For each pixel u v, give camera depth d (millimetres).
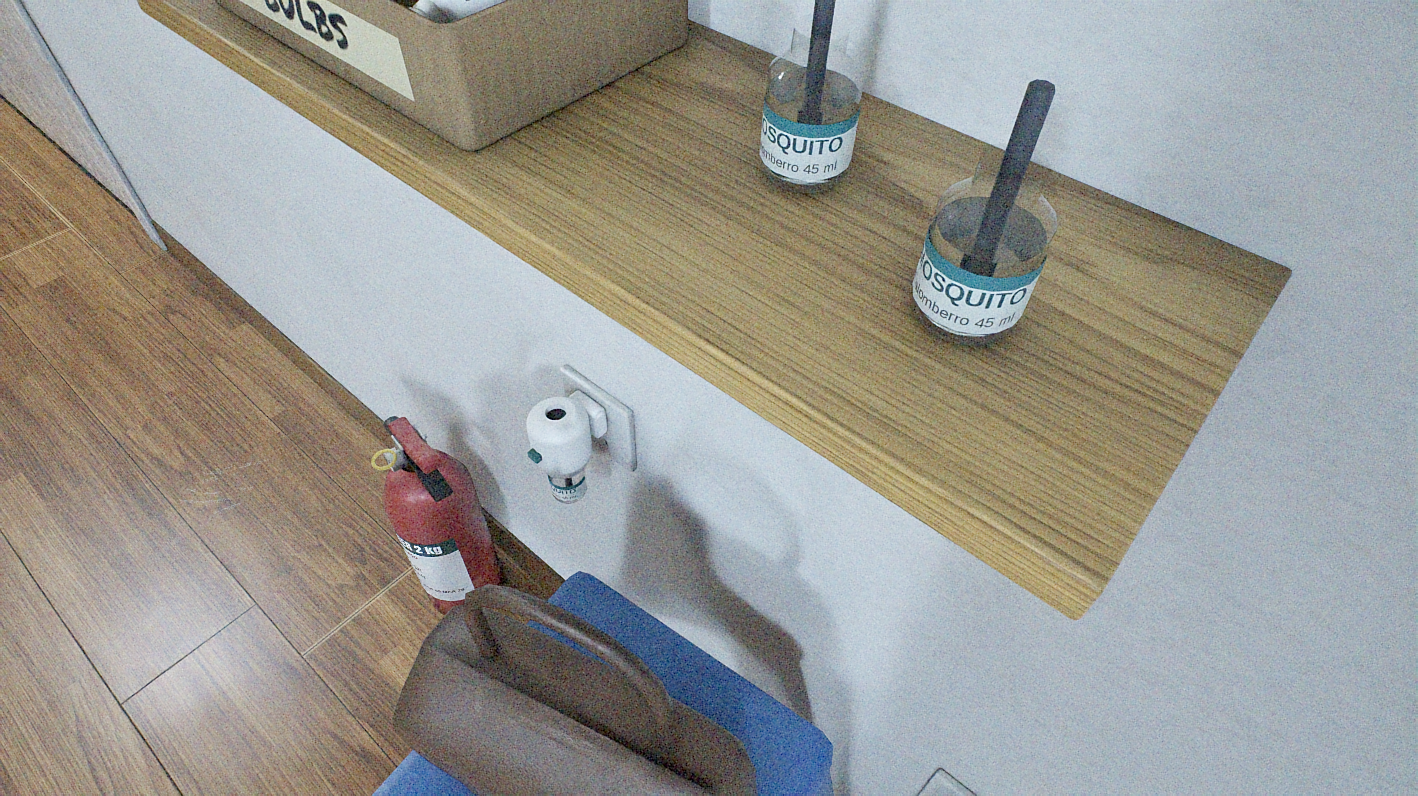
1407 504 301
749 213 294
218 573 1208
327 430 1388
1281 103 256
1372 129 244
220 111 960
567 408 672
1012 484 217
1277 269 278
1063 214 297
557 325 688
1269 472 330
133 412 1405
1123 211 299
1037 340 254
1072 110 300
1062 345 252
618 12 332
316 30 337
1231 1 249
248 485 1311
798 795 597
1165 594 406
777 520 627
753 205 297
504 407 891
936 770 692
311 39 345
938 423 231
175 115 1096
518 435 913
